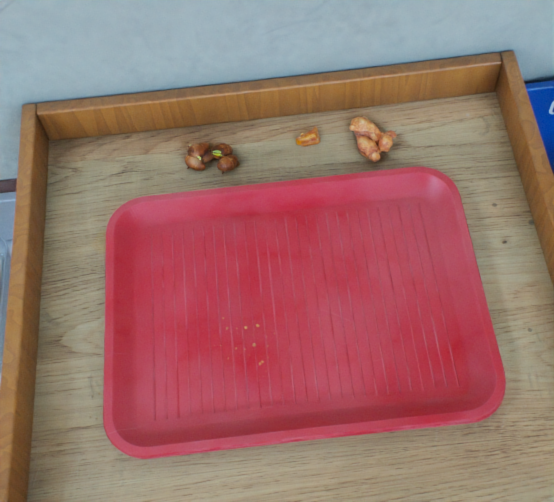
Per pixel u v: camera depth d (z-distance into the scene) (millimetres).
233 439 828
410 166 1017
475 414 830
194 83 1025
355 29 975
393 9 955
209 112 1042
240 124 1062
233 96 1021
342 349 888
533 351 890
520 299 921
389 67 1025
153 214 976
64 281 959
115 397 857
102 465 851
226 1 920
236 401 864
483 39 1013
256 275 937
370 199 981
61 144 1058
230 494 830
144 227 975
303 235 961
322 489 828
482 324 878
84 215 1003
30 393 877
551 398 864
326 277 932
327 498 824
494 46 1025
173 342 901
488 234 964
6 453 806
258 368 882
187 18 935
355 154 1030
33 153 986
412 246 947
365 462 839
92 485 842
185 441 830
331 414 852
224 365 885
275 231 965
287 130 1053
